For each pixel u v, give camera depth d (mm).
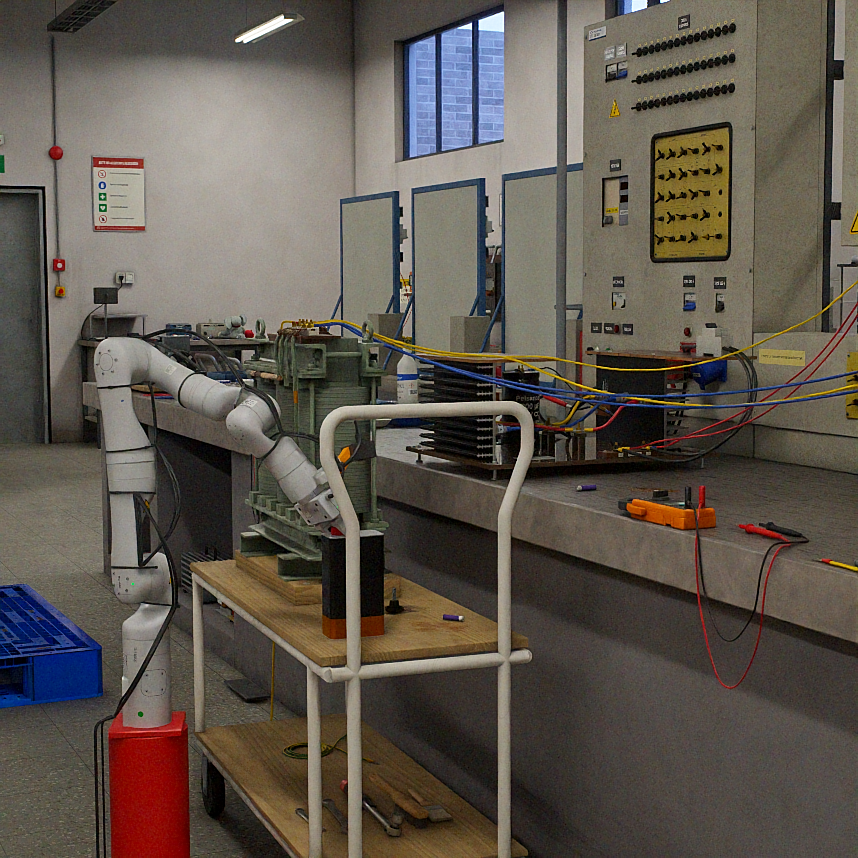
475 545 3458
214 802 3681
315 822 2865
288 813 3159
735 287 3718
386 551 3352
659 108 3986
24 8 12525
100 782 3986
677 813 2752
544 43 10562
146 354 3010
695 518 2538
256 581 3490
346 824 3076
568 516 2924
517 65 10929
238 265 13427
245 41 12535
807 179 3693
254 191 13434
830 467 3433
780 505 2879
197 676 3731
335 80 13656
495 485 3203
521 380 3658
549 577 3150
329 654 2787
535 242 5531
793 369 3528
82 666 4801
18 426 12910
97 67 12801
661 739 2790
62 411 12906
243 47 13293
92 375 12985
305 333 3248
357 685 2765
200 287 13305
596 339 4320
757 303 3662
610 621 2937
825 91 3694
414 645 2855
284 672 4705
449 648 2855
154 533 6089
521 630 3272
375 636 2931
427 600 3269
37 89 12617
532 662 3232
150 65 12979
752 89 3626
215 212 13307
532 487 3154
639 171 4084
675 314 3957
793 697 2436
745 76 3648
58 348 12851
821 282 3733
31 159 12642
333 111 13672
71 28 12690
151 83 12994
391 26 12925
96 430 13027
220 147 13280
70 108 12737
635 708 2867
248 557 3570
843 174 3345
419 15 12406
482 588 3434
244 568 3602
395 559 3880
